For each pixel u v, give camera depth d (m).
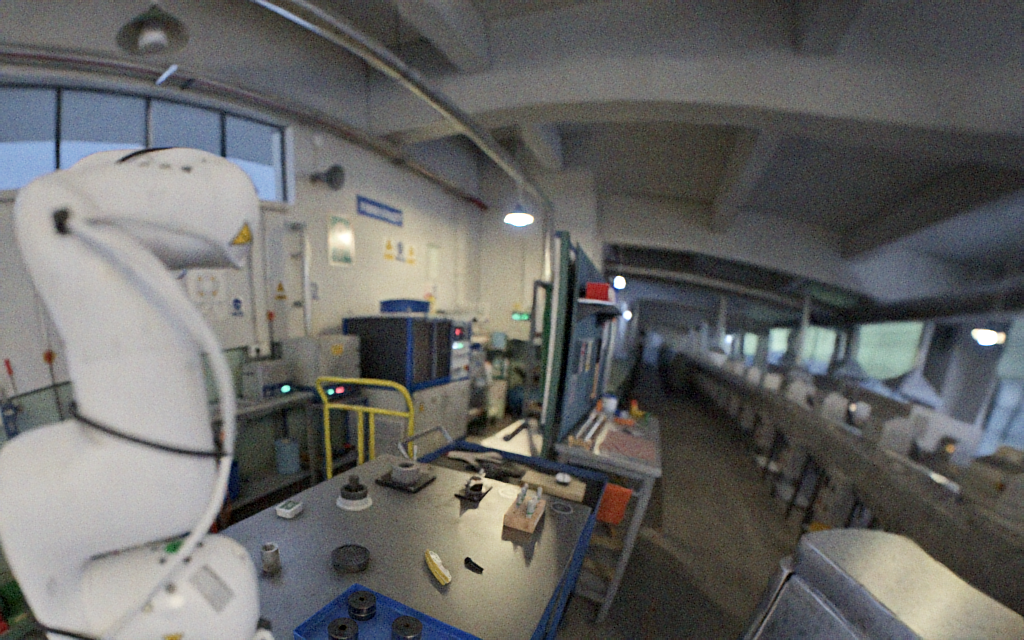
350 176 2.862
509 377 5.640
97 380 0.189
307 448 3.619
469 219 4.585
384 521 1.005
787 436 2.427
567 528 0.945
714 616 1.702
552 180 3.886
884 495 1.036
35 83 0.986
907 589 0.389
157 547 0.288
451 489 1.169
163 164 0.189
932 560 0.445
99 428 0.199
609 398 2.213
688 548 2.315
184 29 0.661
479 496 1.103
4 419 1.415
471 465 1.476
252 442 3.107
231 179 0.210
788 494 2.595
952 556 0.520
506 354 5.528
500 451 1.674
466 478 1.131
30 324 1.604
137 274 0.172
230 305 2.531
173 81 1.445
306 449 3.613
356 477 1.059
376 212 3.255
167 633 0.264
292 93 2.084
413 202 3.612
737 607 1.731
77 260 0.154
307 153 2.452
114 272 0.164
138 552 0.283
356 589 0.753
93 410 0.199
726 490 3.219
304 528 0.986
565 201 3.940
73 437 0.205
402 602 0.728
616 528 2.250
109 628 0.248
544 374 1.509
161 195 0.191
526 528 0.933
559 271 1.238
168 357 0.201
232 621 0.284
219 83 1.578
